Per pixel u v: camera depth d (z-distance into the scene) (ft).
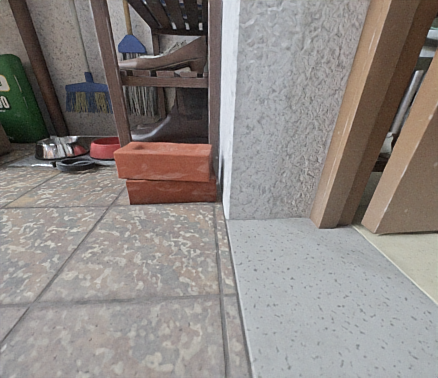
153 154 1.420
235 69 1.010
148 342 0.740
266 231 1.330
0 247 1.156
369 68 0.924
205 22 2.647
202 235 1.284
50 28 2.983
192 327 0.789
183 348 0.725
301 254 1.150
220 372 0.666
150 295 0.907
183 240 1.238
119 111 1.697
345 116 1.083
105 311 0.839
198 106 1.935
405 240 1.277
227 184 1.328
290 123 1.151
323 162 1.281
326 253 1.160
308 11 0.918
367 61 0.932
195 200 1.638
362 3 0.918
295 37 0.961
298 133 1.182
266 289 0.944
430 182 1.116
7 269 1.020
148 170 1.477
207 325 0.797
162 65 1.738
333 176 1.192
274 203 1.404
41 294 0.905
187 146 1.622
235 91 1.054
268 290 0.940
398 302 0.898
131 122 3.674
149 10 2.384
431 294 0.938
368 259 1.125
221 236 1.279
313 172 1.310
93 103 3.235
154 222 1.398
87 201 1.635
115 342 0.738
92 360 0.688
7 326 0.780
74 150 2.534
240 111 1.102
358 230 1.360
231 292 0.930
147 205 1.603
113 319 0.811
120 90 1.628
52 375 0.651
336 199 1.257
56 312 0.831
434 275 1.036
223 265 1.070
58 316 0.817
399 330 0.793
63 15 2.925
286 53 0.989
